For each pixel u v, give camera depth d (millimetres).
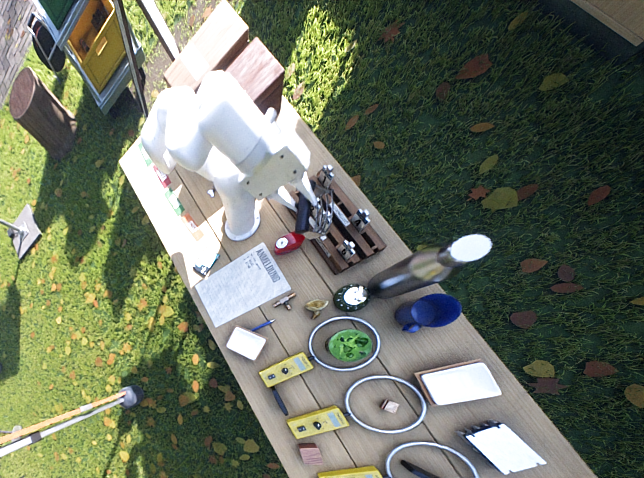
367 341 553
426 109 1057
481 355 535
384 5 1117
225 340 831
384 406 606
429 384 547
